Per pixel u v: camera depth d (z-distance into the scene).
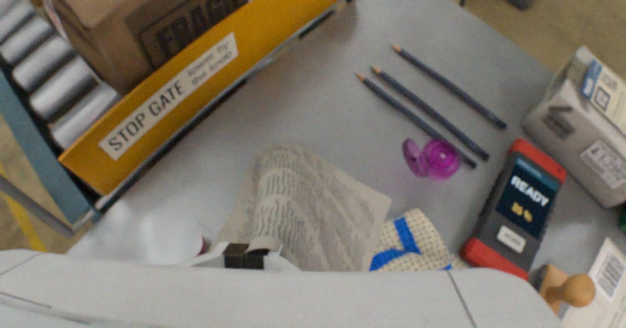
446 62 0.445
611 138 0.315
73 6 0.233
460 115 0.415
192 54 0.329
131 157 0.353
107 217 0.355
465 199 0.374
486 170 0.388
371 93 0.421
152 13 0.267
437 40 0.459
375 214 0.358
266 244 0.154
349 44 0.449
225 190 0.371
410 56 0.436
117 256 0.340
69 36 0.299
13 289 0.090
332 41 0.451
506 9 1.623
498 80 0.438
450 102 0.421
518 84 0.438
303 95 0.417
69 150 0.277
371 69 0.435
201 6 0.302
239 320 0.087
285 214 0.188
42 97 0.387
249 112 0.407
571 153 0.369
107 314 0.085
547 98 0.375
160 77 0.315
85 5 0.232
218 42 0.347
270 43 0.420
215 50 0.351
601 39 1.605
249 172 0.346
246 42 0.383
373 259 0.332
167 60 0.319
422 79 0.432
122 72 0.288
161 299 0.095
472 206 0.372
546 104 0.366
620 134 0.318
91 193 0.385
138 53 0.286
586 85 0.337
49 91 0.391
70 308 0.085
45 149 0.347
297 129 0.400
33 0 0.364
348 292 0.101
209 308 0.092
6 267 0.103
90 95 0.393
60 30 0.307
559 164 0.395
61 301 0.088
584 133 0.340
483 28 0.474
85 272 0.107
